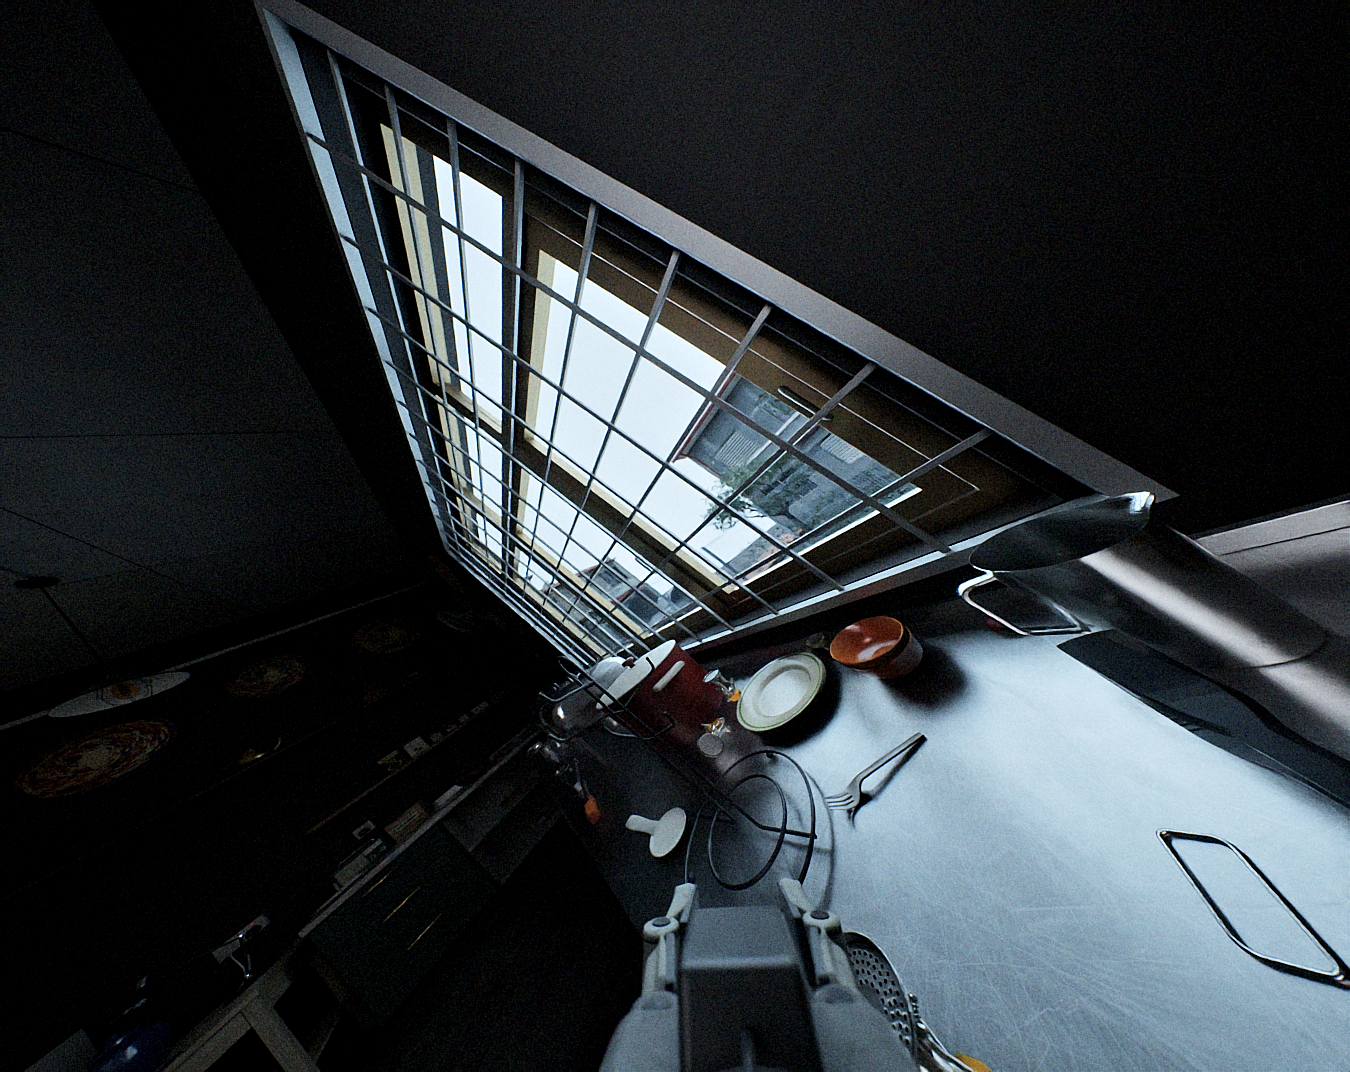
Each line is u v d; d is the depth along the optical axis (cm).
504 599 195.4
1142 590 20.7
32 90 76.9
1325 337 20.8
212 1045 127.4
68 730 190.6
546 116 37.6
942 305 29.2
